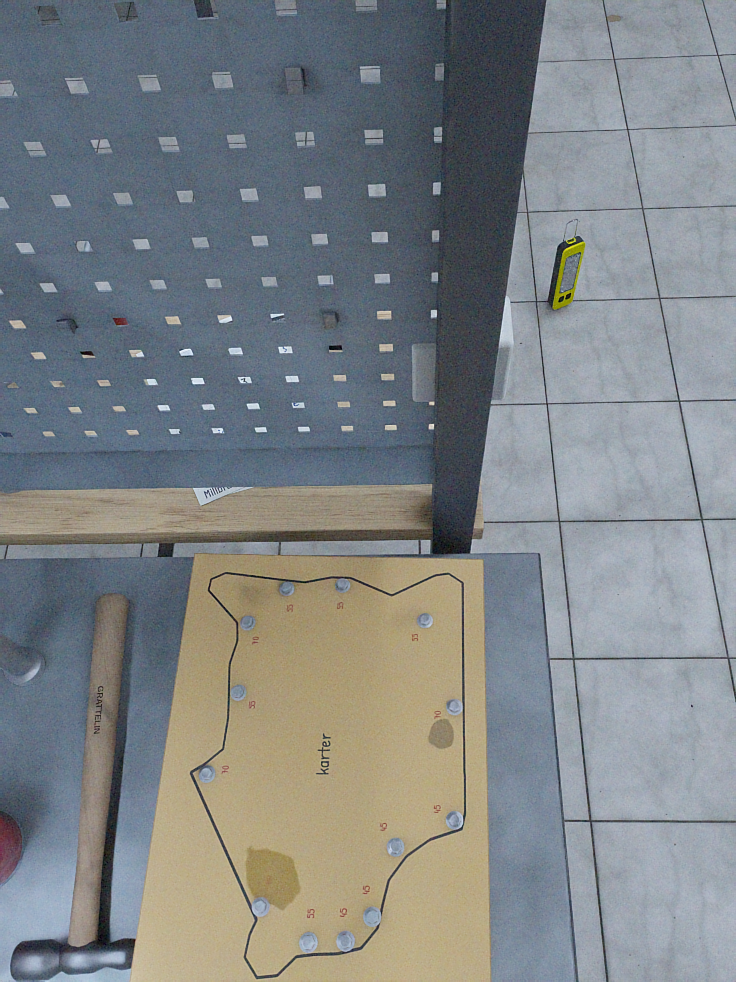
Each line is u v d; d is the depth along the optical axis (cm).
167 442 75.4
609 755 156.9
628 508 180.0
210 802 63.3
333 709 66.0
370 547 178.8
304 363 64.6
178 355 63.8
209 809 63.1
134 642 77.6
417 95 43.6
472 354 56.2
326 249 53.6
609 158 228.2
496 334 54.3
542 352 199.9
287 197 49.8
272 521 82.6
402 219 51.3
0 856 65.9
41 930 66.9
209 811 63.0
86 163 47.7
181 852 61.8
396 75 42.6
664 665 164.1
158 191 49.5
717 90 238.5
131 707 74.8
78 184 49.1
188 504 83.9
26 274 55.9
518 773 70.6
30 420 72.3
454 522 79.8
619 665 164.6
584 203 221.1
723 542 175.3
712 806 152.0
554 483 183.7
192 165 47.8
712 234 214.1
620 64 245.6
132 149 46.8
